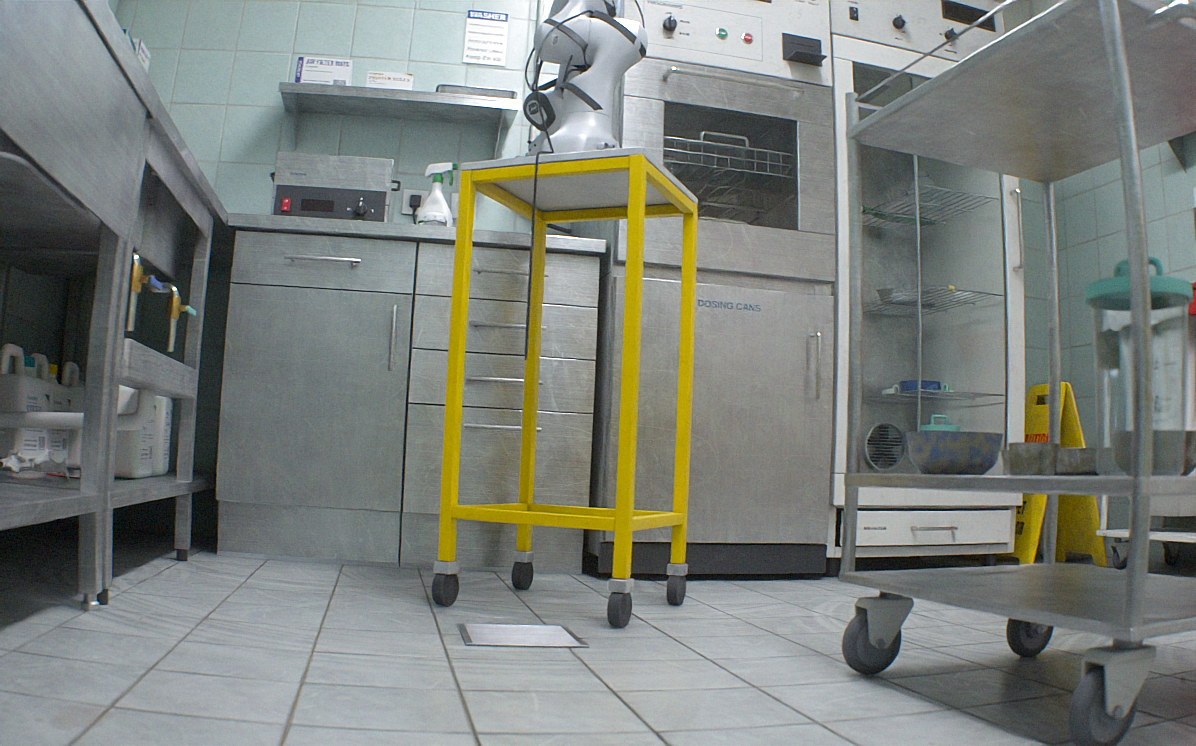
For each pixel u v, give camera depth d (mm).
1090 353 3396
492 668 1344
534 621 1786
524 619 1803
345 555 2507
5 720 796
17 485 1417
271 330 2456
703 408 2576
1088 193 3424
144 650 1216
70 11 1061
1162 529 2729
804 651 1544
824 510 2622
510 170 1945
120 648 1204
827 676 1342
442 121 3179
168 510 2900
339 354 2487
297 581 2089
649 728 1066
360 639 1485
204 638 1354
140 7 3007
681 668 1399
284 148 3075
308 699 1076
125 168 1435
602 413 2584
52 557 1991
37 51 974
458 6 3237
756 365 2617
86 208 1367
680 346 2130
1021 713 1068
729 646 1589
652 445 2540
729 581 2563
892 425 3354
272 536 2472
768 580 2602
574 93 2052
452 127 3196
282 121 3082
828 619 1897
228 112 3046
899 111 1330
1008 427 2795
